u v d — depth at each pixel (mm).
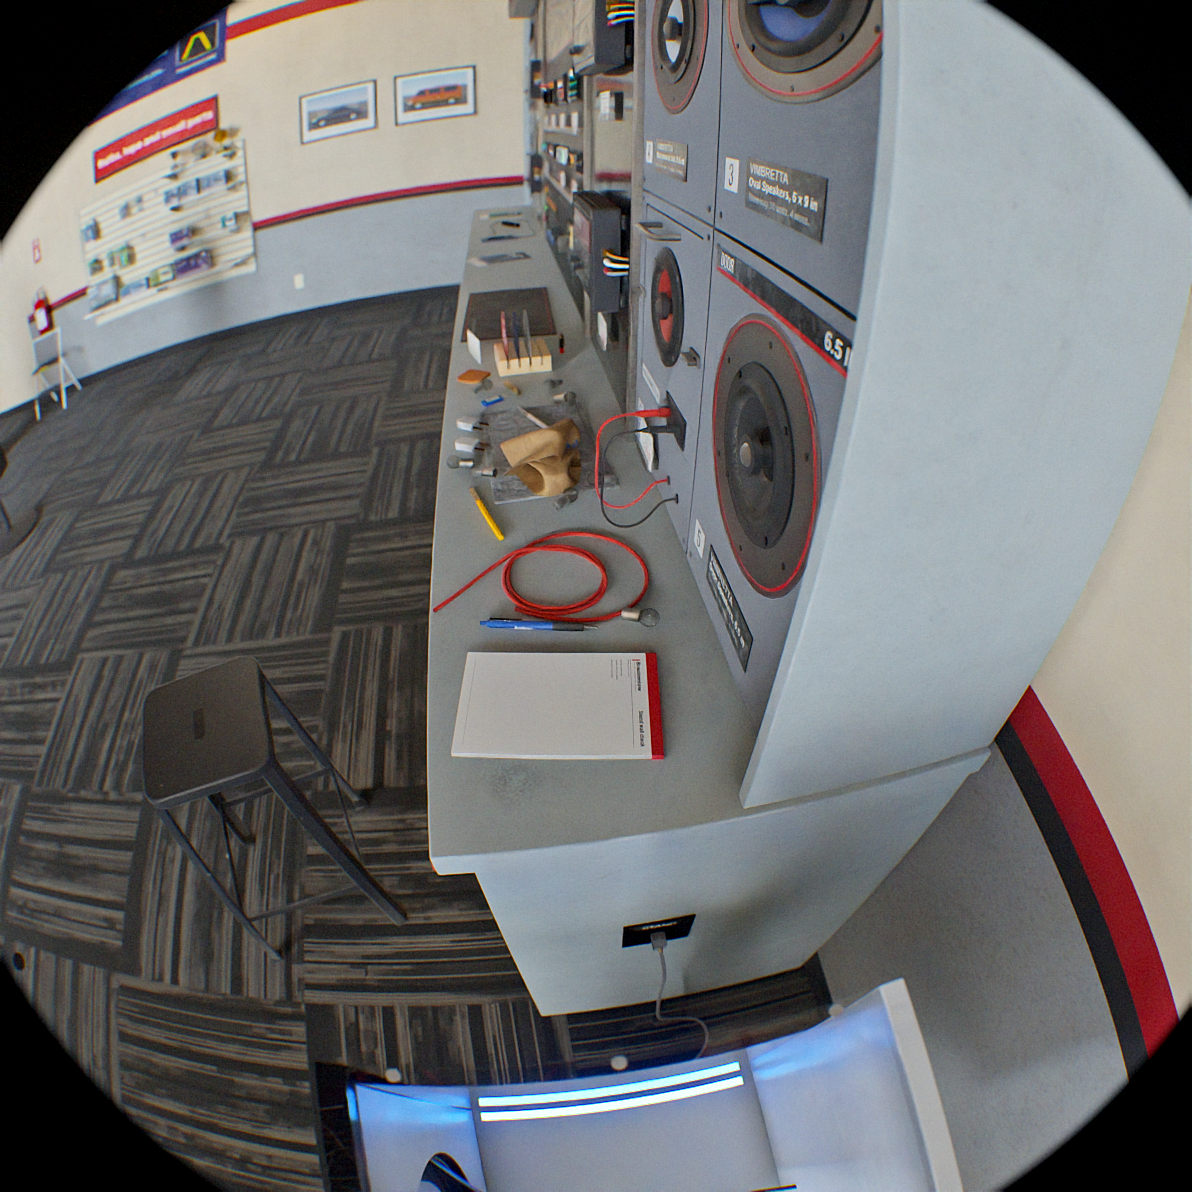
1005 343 308
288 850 1449
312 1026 1107
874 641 470
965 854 713
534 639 781
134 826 1418
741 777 643
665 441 900
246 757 917
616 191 987
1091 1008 415
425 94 3497
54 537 2472
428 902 1386
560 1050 1133
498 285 1899
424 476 2704
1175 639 379
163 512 2574
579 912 741
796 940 1064
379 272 4479
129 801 1476
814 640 455
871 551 405
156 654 1918
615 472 1051
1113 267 269
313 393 3424
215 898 1311
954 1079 642
